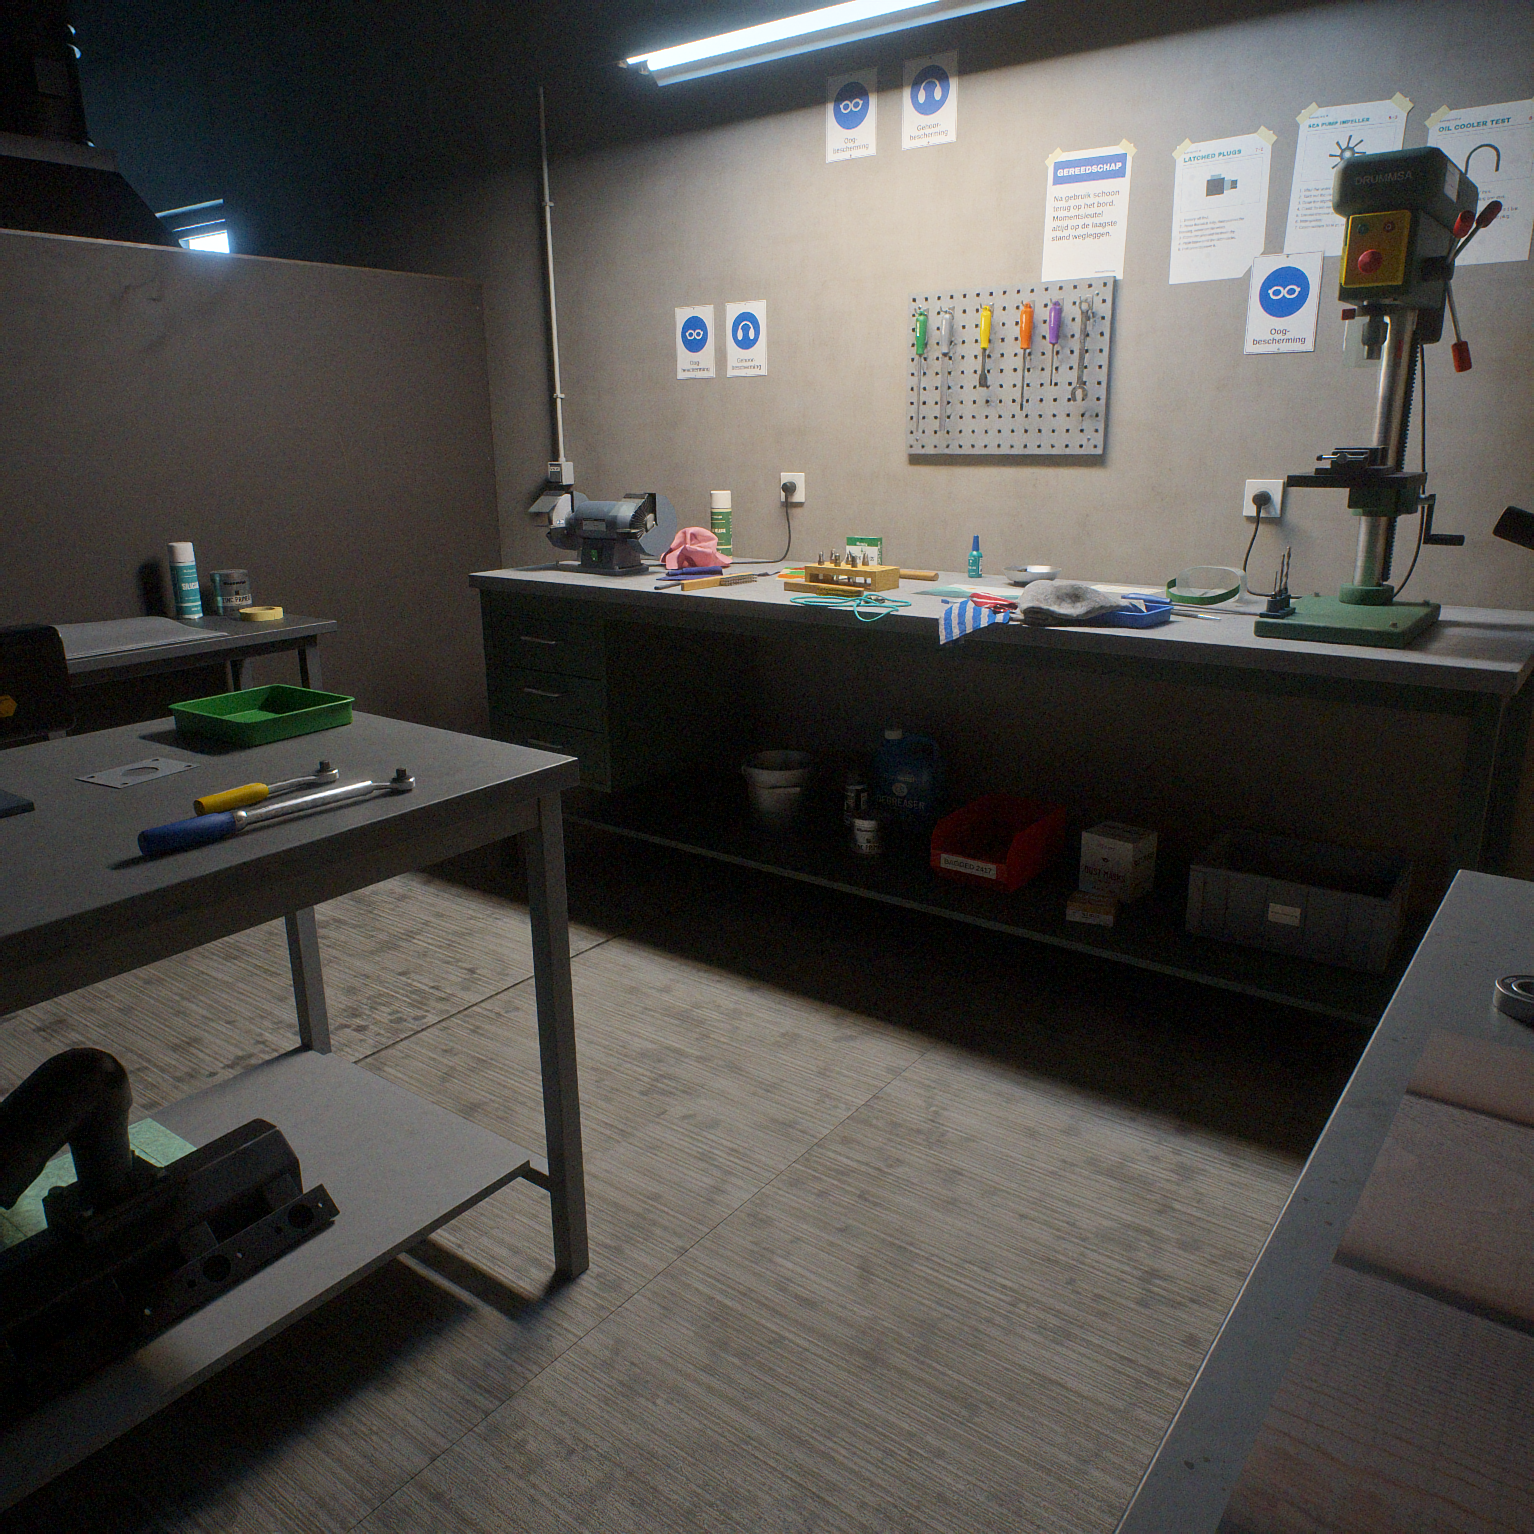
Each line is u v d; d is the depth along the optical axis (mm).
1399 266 2034
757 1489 1520
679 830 3418
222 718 1787
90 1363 1461
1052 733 3277
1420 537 2566
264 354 3518
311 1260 1666
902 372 3303
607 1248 1969
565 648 3309
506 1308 1838
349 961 3048
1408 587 2677
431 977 2953
